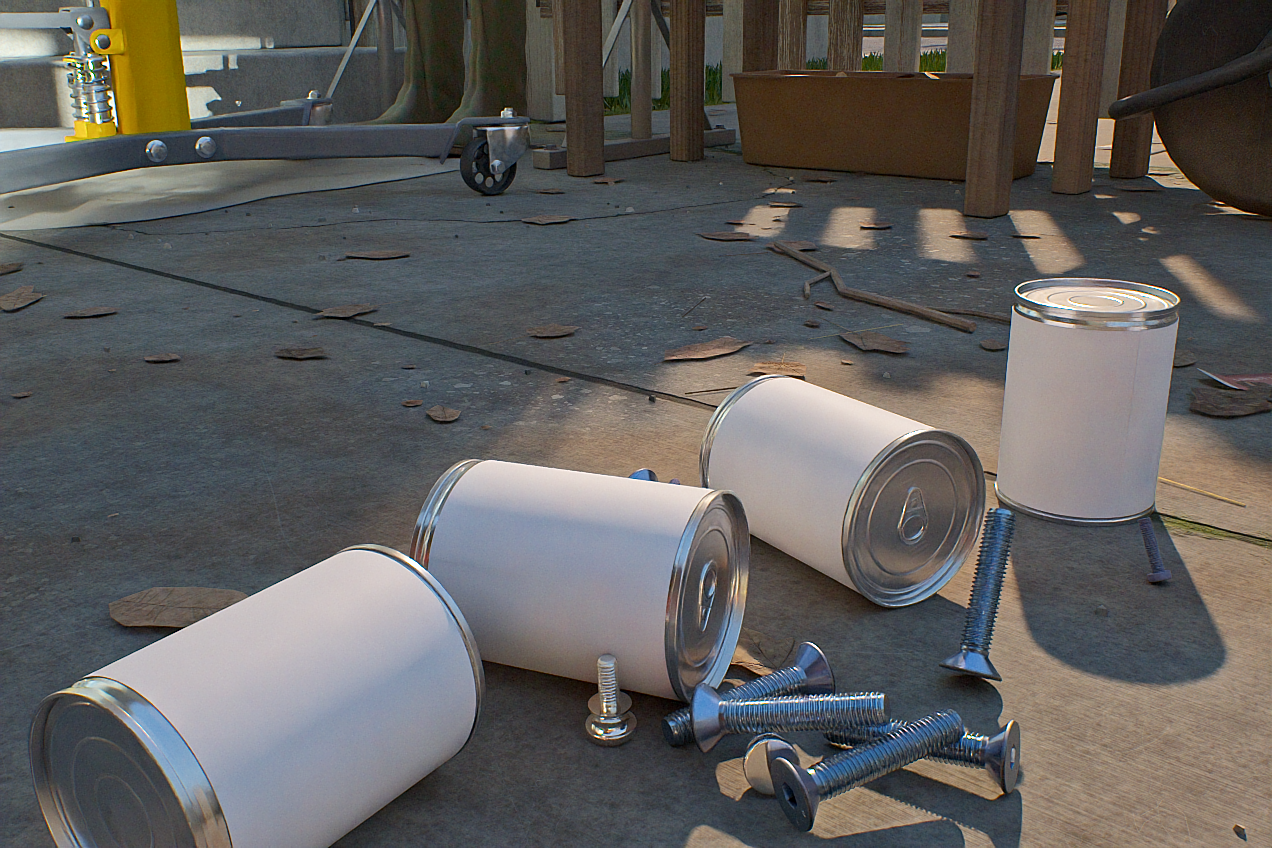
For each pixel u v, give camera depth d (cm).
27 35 251.1
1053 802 40.8
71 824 36.3
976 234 141.4
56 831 36.5
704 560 45.7
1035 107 184.4
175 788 31.6
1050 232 143.9
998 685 47.9
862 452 52.0
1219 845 38.6
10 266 131.6
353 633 37.4
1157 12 180.0
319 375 90.7
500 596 45.4
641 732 45.1
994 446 74.0
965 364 91.1
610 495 45.8
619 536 44.1
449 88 249.4
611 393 85.4
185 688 33.6
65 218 162.9
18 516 65.7
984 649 47.3
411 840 39.4
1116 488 61.8
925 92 185.1
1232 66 144.2
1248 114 148.2
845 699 40.6
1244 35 146.4
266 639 36.0
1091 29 164.8
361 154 177.3
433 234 148.6
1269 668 48.8
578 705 46.9
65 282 124.3
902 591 54.3
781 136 203.9
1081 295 63.9
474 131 178.4
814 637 51.8
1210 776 42.1
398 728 37.3
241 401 84.8
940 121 185.2
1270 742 43.9
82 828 36.0
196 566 59.3
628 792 41.7
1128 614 53.3
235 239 147.2
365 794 36.7
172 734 32.3
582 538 44.5
